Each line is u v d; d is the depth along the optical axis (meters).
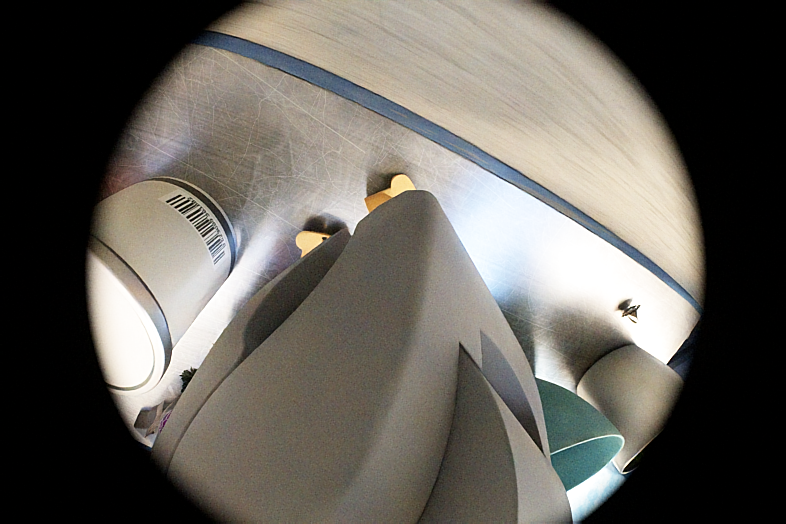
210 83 0.157
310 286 0.091
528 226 0.241
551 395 0.271
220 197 0.195
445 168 0.207
